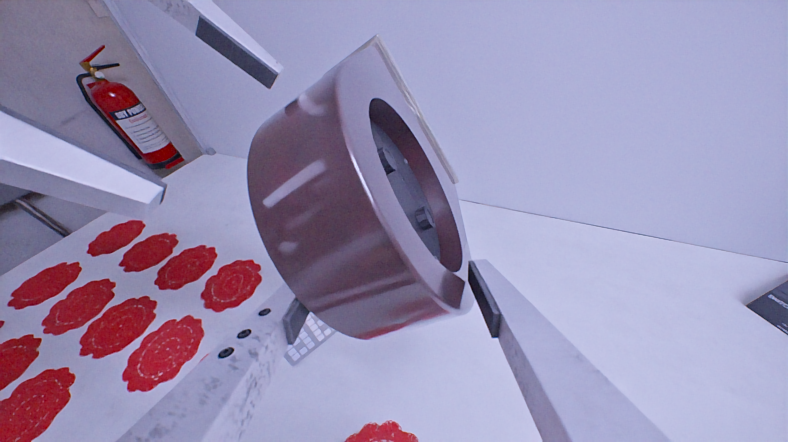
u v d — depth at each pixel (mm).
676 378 325
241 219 605
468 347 370
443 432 306
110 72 1210
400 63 445
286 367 370
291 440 312
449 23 382
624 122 381
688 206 422
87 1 1102
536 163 471
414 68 442
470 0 356
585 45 342
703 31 296
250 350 67
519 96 410
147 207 67
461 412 318
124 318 445
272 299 87
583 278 431
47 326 444
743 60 299
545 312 396
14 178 57
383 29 420
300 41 487
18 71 992
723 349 343
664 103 350
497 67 395
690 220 435
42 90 1050
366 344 384
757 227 405
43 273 532
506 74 397
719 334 356
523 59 377
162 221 623
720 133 349
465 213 560
